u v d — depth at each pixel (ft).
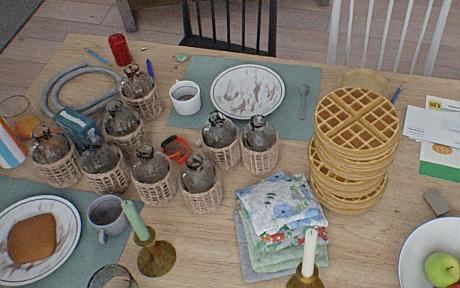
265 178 3.704
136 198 3.557
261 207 3.315
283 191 3.460
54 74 4.374
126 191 3.593
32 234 3.241
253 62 4.540
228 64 4.512
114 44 4.241
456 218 3.197
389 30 8.741
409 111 4.177
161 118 4.069
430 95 4.336
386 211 3.546
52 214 3.414
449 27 8.848
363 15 9.010
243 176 3.710
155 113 4.020
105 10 8.886
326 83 4.398
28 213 3.404
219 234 3.387
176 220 3.449
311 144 3.335
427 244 3.228
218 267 3.229
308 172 3.752
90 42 4.673
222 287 3.141
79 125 3.383
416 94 4.340
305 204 3.361
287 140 3.953
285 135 3.975
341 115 3.047
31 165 3.721
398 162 3.840
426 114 4.159
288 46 8.374
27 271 3.125
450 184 3.717
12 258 3.158
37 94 4.207
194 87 4.105
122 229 3.323
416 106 4.243
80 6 8.942
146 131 3.972
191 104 3.978
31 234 3.240
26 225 3.288
